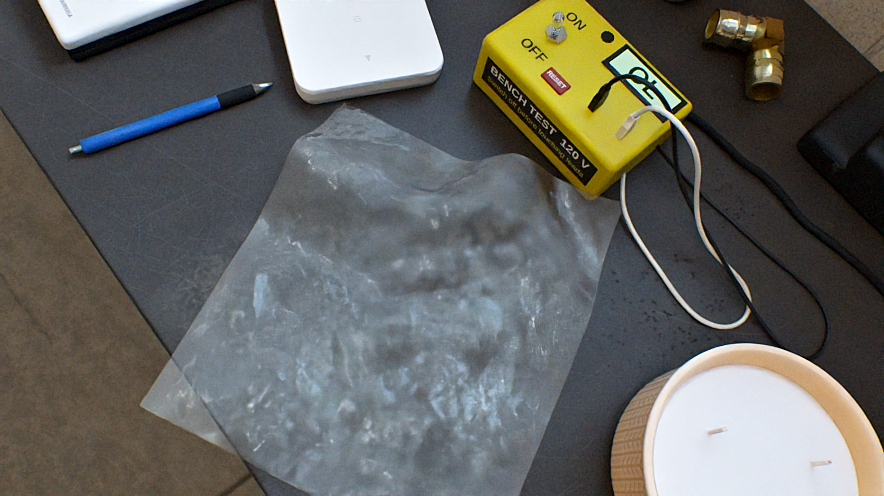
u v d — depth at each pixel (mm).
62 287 1132
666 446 362
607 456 414
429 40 481
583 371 431
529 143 486
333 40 471
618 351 439
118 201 431
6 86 449
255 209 441
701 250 473
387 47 475
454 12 518
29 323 1105
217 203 439
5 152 1202
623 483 377
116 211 429
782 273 475
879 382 455
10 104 445
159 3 458
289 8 475
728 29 511
